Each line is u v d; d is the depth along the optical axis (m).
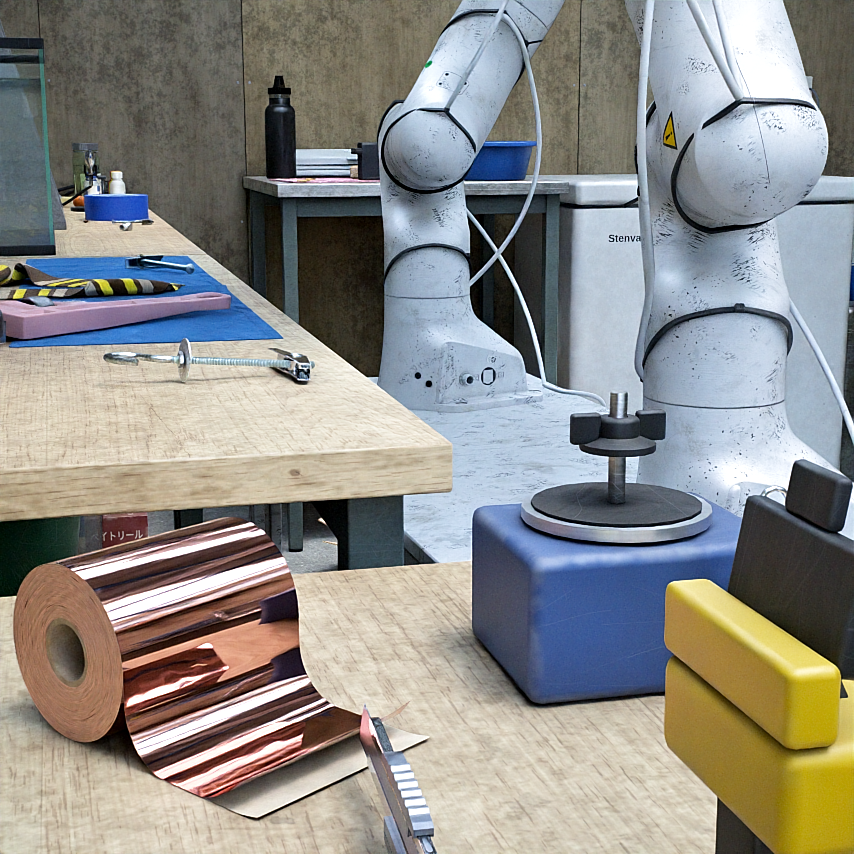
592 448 0.598
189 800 0.497
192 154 3.727
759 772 0.347
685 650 0.385
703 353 1.090
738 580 0.389
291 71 3.749
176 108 3.696
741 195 1.001
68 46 3.603
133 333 1.199
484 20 1.769
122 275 1.681
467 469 1.515
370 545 0.796
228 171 3.758
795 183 0.999
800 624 0.357
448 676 0.609
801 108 0.991
